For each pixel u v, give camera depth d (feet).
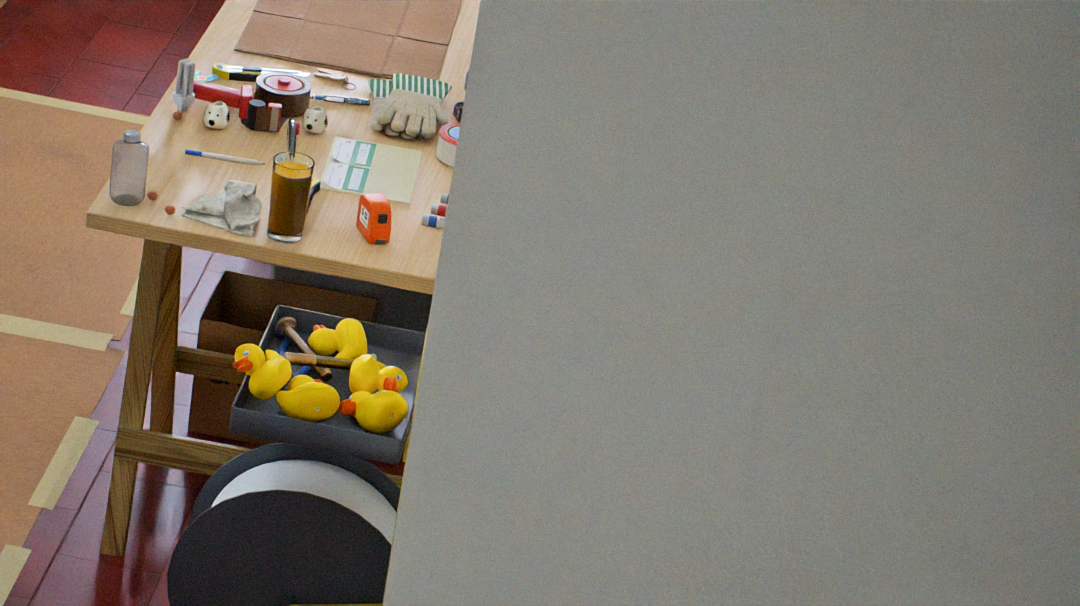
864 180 3.675
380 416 11.562
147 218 12.996
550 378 3.894
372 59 15.456
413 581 4.105
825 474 3.919
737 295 3.788
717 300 3.796
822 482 3.927
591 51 3.628
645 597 4.068
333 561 12.124
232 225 12.967
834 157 3.663
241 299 16.070
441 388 3.925
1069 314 3.739
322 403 11.564
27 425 15.472
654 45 3.612
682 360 3.852
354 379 11.773
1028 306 3.741
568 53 3.633
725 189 3.707
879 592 4.011
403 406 11.658
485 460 3.979
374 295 16.158
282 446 12.418
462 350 3.888
